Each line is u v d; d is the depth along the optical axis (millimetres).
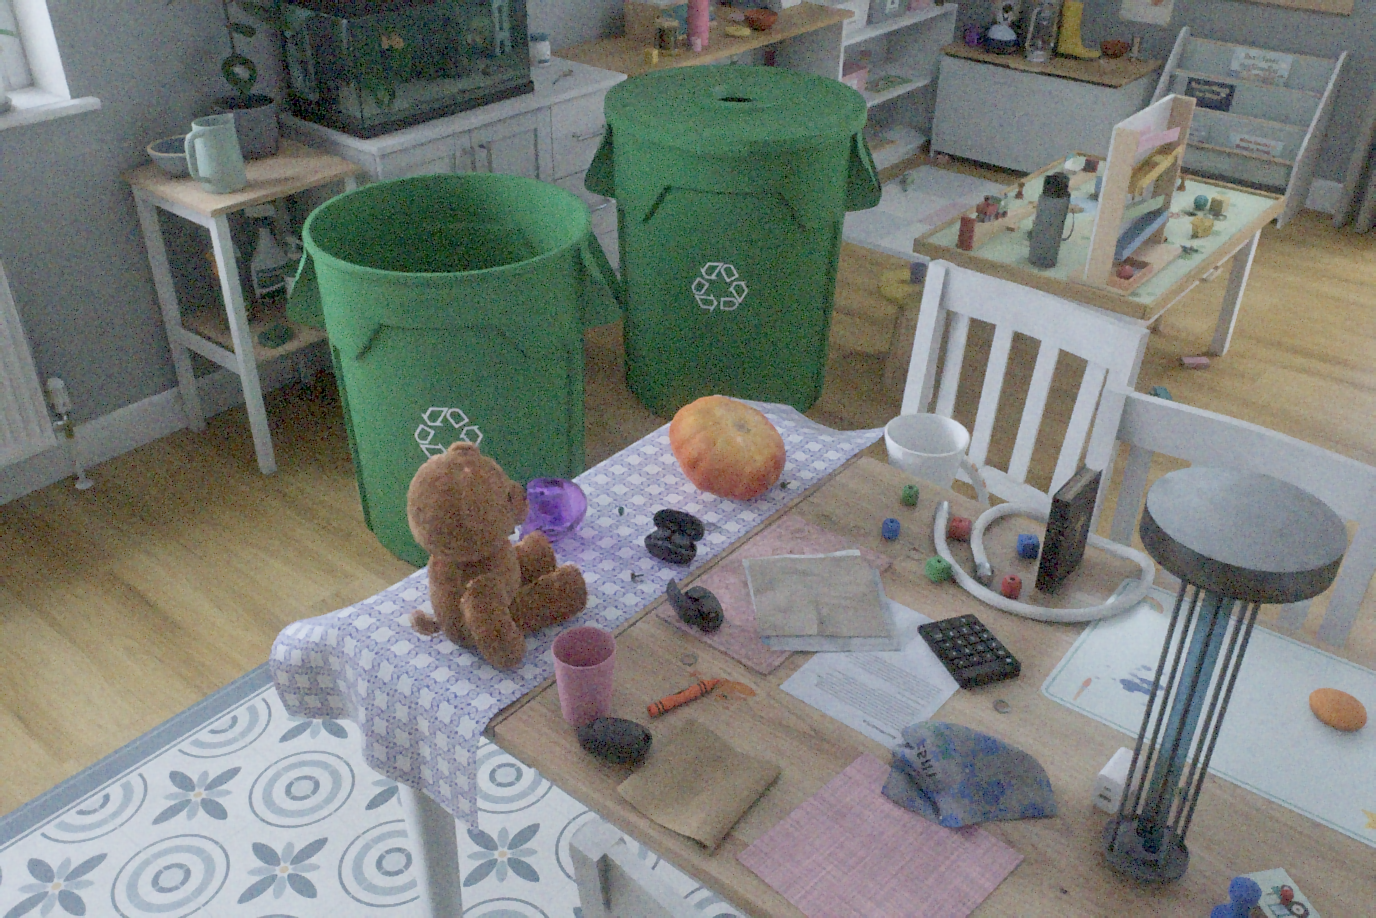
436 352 2591
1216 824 1348
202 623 2768
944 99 5378
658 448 1973
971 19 5655
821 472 1932
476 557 1483
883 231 4775
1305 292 4356
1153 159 3195
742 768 1390
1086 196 3710
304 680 1683
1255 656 1578
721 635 1594
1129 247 3159
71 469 3263
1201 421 1763
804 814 1348
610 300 2770
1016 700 1506
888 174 5352
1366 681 1542
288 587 2880
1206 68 5033
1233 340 4031
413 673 1531
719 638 1589
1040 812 1351
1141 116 3047
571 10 4084
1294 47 4863
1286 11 4830
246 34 3195
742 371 3389
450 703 1491
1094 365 2069
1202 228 3430
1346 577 1692
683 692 1488
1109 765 1353
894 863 1294
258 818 2298
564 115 3623
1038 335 2126
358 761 2420
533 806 2329
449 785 1525
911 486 1857
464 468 1453
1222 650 1587
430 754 1534
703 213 3142
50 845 2243
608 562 1727
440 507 1437
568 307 2699
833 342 3985
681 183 3102
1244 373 3839
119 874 2190
